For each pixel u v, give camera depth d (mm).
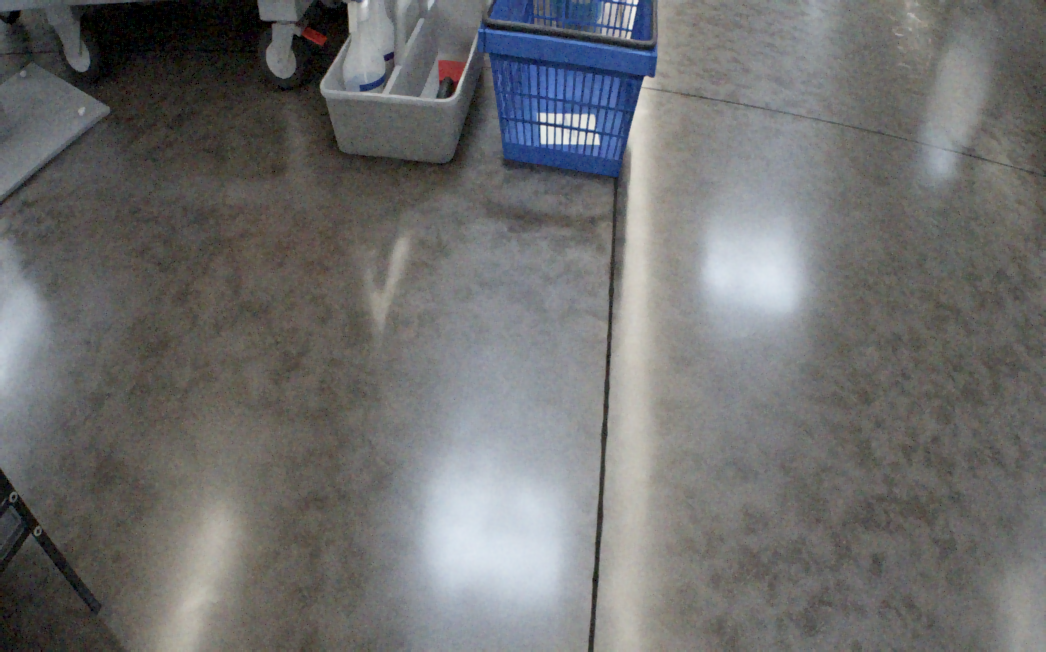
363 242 1081
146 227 1094
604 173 1210
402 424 869
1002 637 683
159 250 1058
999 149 1384
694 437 871
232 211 1123
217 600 704
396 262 1055
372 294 1010
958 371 951
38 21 1675
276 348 938
